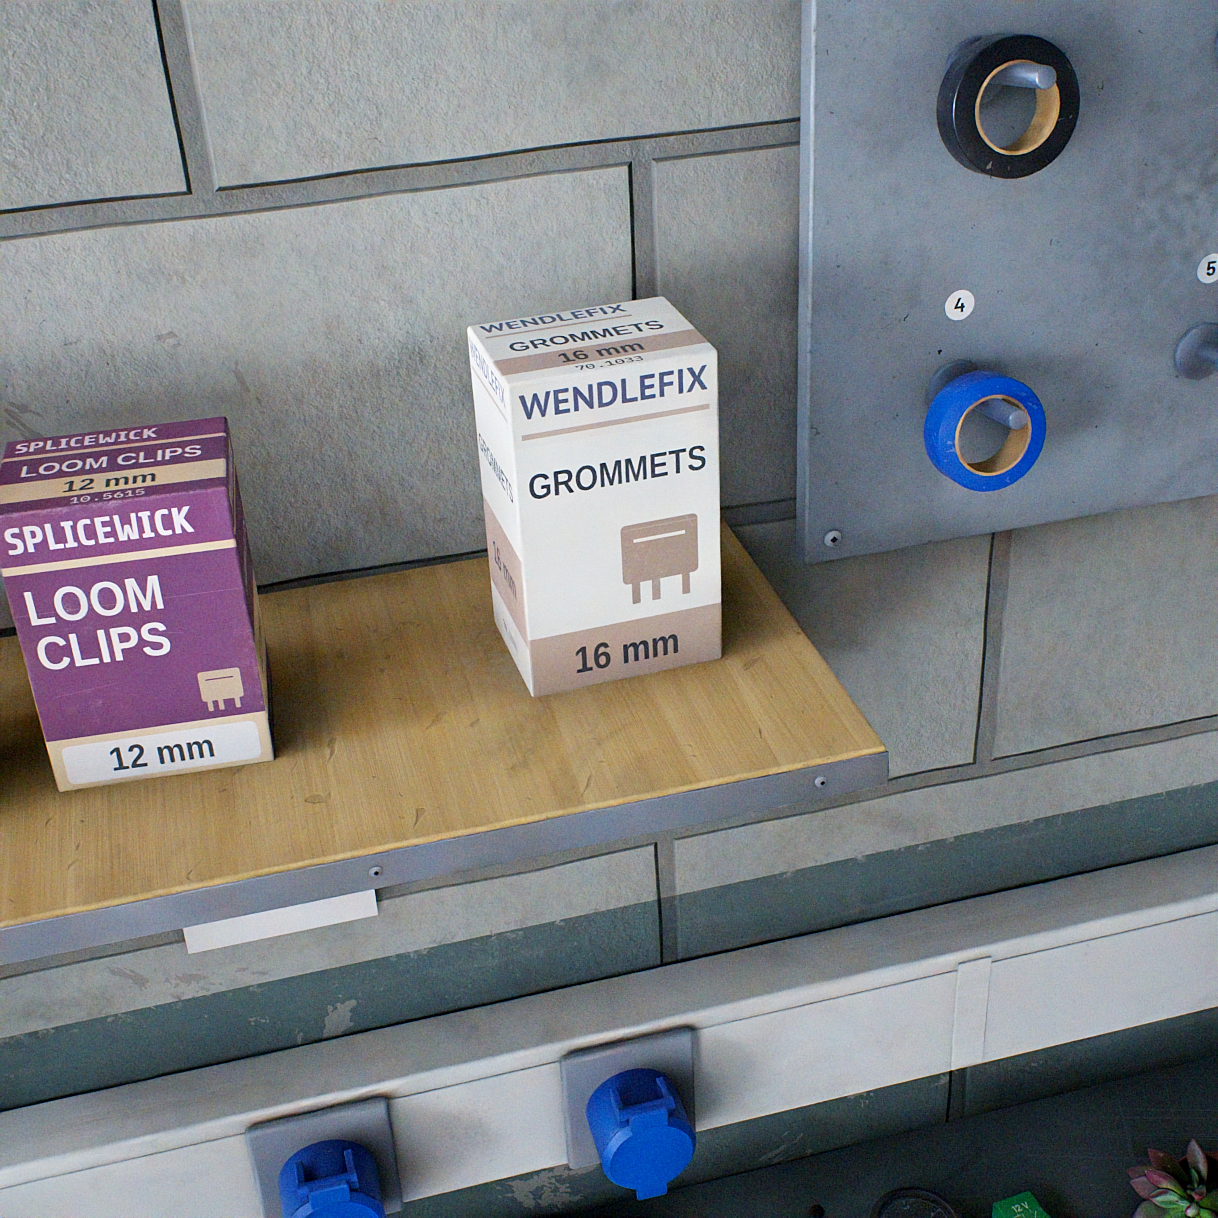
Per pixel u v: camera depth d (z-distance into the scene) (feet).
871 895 3.491
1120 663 3.360
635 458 2.349
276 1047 3.280
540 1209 3.690
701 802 2.305
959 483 2.786
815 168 2.630
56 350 2.524
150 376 2.580
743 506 2.961
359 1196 3.076
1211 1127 3.838
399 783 2.327
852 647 3.171
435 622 2.689
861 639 3.167
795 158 2.677
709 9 2.529
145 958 3.099
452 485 2.798
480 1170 3.350
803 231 2.705
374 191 2.532
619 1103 3.181
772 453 2.925
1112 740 3.455
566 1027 3.286
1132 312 2.904
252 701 2.329
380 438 2.725
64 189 2.417
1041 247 2.798
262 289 2.560
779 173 2.682
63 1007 3.105
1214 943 3.586
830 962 3.407
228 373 2.609
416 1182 3.321
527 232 2.623
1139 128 2.739
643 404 2.313
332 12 2.395
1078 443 3.007
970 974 3.434
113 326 2.529
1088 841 3.577
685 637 2.518
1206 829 3.651
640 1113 3.154
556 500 2.343
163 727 2.323
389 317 2.632
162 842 2.239
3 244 2.432
